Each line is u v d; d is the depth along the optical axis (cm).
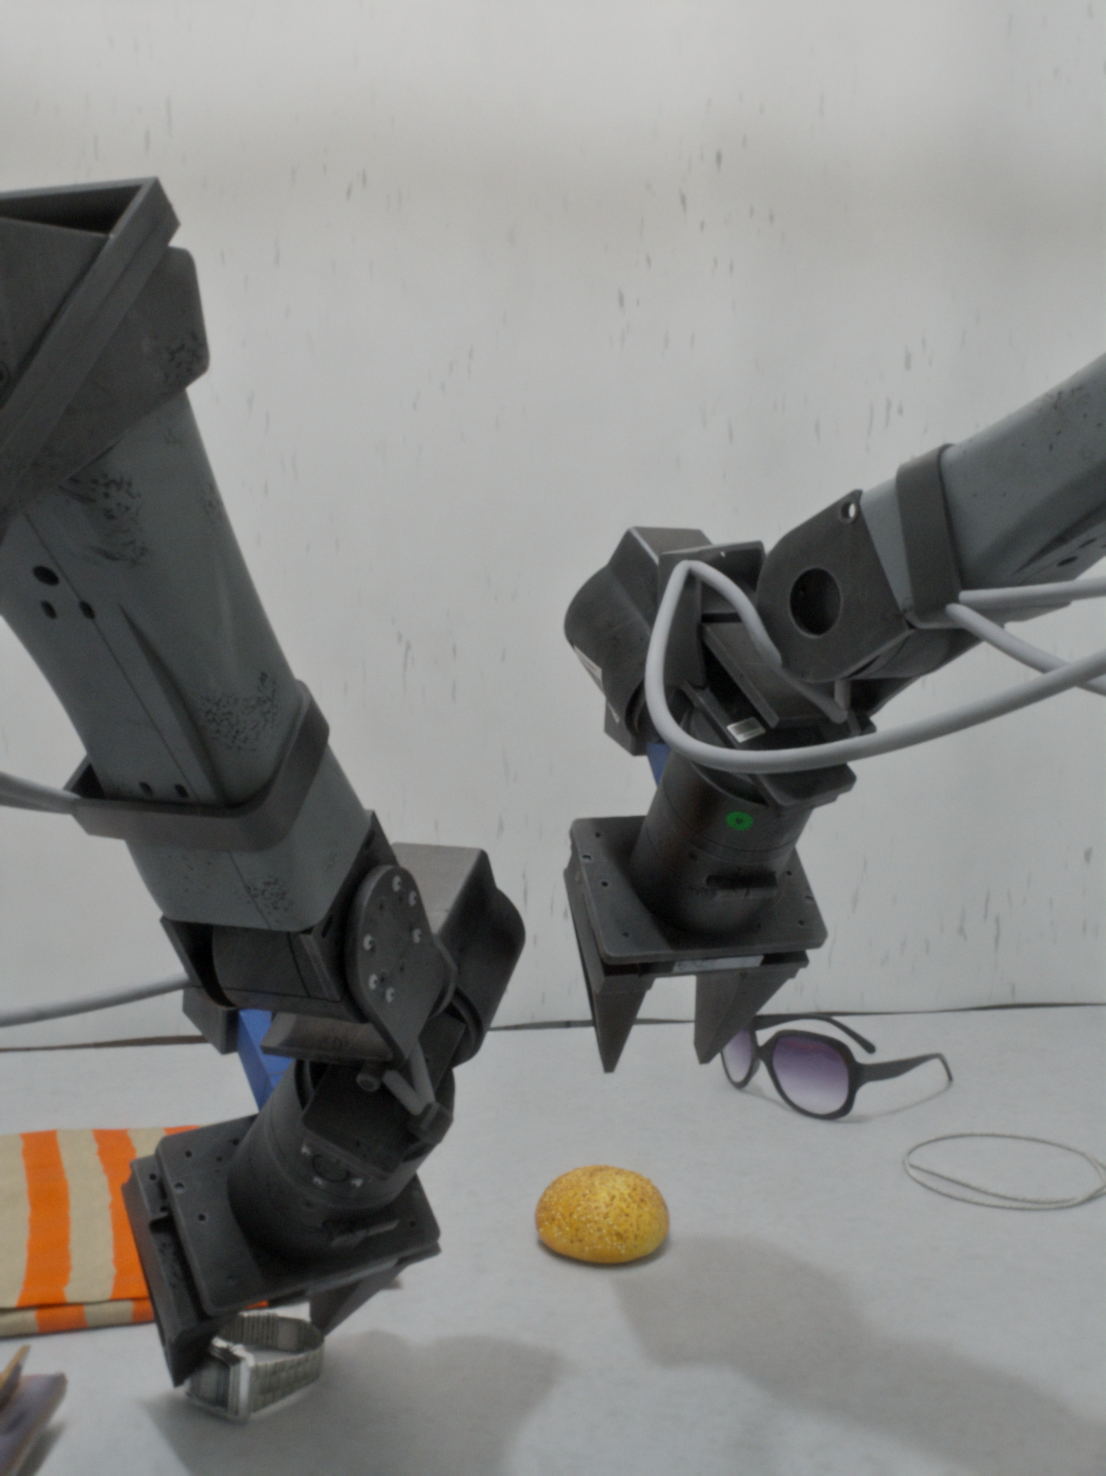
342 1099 53.2
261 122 112.0
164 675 40.7
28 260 32.1
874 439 121.9
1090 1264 79.1
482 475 116.9
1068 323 124.1
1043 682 38.0
